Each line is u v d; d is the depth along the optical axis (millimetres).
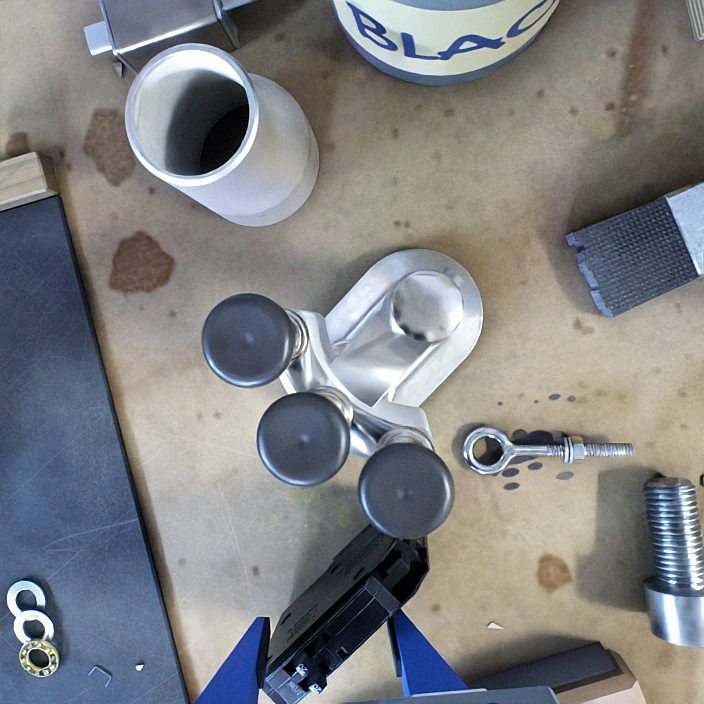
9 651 295
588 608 266
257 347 118
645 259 242
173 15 240
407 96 261
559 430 263
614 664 250
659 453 259
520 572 269
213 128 271
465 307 249
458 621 273
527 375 263
